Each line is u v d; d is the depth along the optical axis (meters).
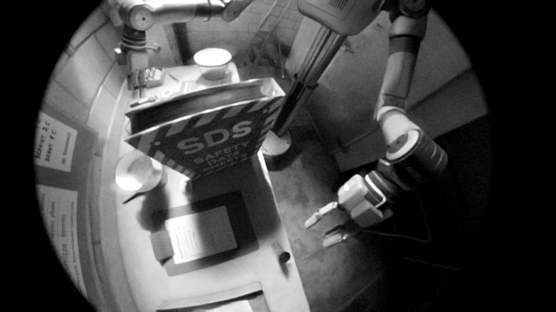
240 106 0.183
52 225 0.103
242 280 0.324
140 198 0.341
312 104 1.736
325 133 1.635
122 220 0.299
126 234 0.288
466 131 0.954
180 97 0.167
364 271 1.201
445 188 1.330
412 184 0.131
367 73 0.905
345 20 0.268
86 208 0.201
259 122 0.256
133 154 0.277
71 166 0.179
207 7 0.243
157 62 1.466
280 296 0.322
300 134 1.723
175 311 0.235
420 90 0.574
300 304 0.319
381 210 0.152
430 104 0.574
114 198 0.309
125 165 0.269
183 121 0.153
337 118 1.388
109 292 0.167
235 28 1.406
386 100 0.291
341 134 1.388
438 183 1.445
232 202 0.407
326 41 0.470
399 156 0.131
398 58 0.228
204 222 0.363
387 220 1.553
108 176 0.303
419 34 0.164
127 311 0.171
